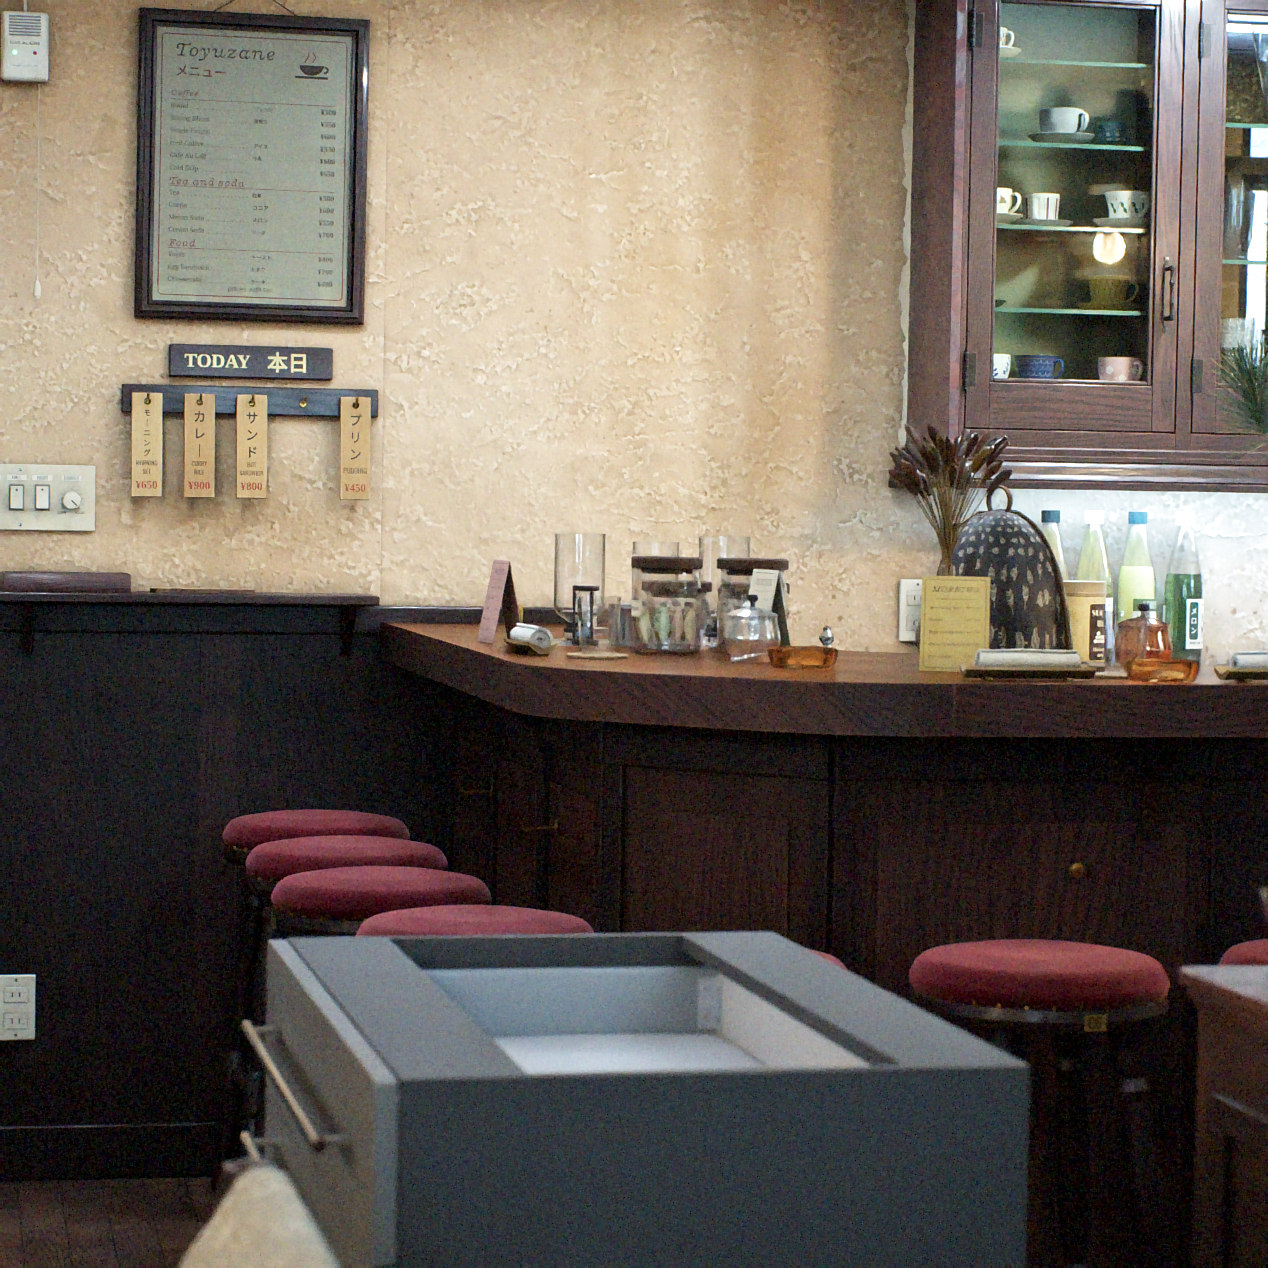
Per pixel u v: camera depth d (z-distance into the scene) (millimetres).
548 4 6062
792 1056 3004
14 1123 5936
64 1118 5954
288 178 5960
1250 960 4163
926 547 6256
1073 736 4275
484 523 6079
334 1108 2694
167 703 5961
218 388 5949
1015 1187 2564
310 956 3106
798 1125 2524
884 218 6213
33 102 5873
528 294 6078
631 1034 3265
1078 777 4496
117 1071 5971
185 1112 5999
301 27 5942
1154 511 6348
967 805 4479
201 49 5917
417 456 6046
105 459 5926
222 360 5950
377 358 6021
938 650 4548
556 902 4991
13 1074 5932
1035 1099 4510
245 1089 5601
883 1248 2543
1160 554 6354
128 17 5902
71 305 5902
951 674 4463
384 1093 2456
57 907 5936
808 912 4452
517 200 6065
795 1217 2527
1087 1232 4286
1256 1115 2696
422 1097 2461
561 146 6078
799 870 4470
